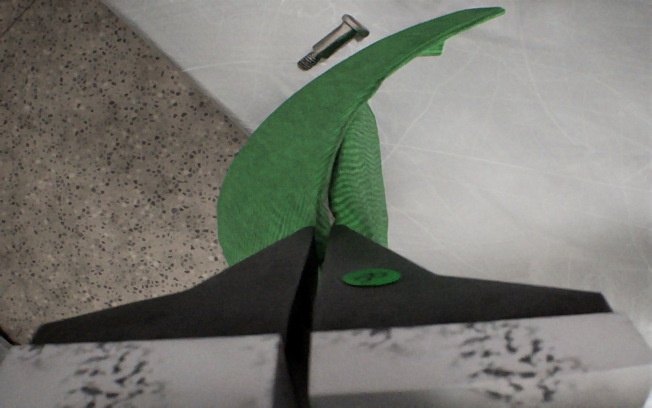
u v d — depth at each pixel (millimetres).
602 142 224
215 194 1019
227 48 191
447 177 225
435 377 59
